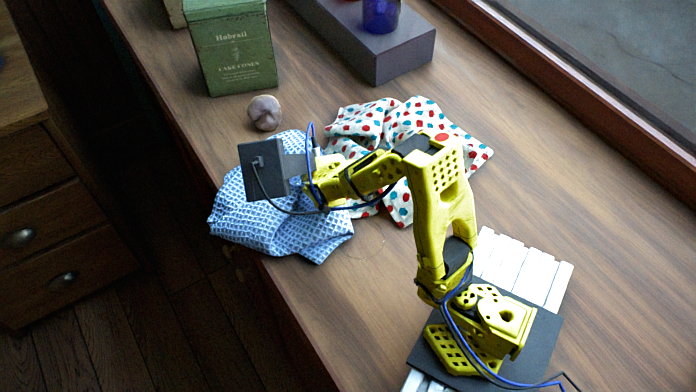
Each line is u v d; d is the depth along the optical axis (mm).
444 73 917
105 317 1657
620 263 690
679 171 727
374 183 484
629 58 2372
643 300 658
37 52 1567
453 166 440
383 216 738
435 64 932
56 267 1463
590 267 687
